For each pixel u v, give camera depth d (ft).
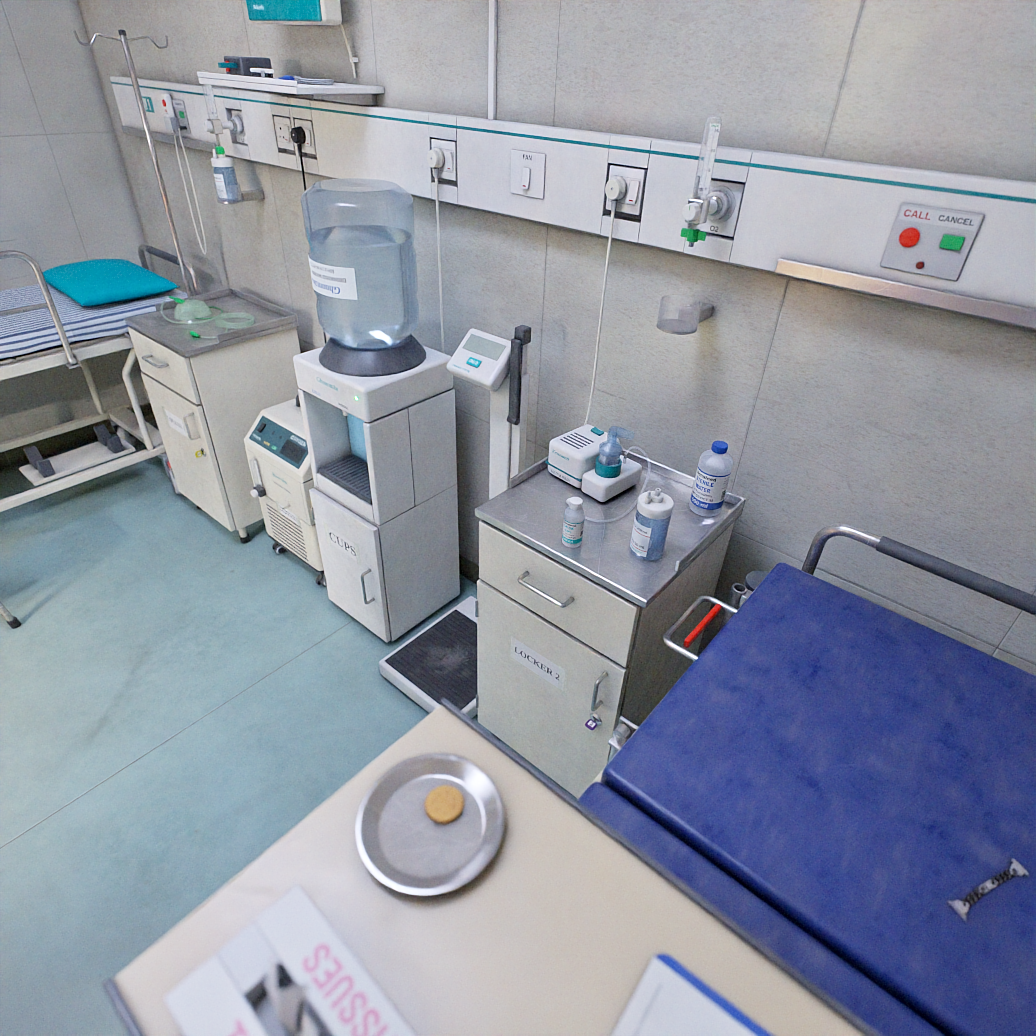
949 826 2.884
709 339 4.641
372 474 5.846
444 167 5.348
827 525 4.660
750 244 4.036
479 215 5.517
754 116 3.855
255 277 8.303
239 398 7.515
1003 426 3.704
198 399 7.164
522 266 5.450
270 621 7.361
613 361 5.261
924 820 2.903
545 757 5.459
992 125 3.197
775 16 3.580
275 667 6.820
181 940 1.885
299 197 7.012
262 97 6.472
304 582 7.917
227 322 7.536
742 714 3.340
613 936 1.936
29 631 7.101
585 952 1.899
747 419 4.713
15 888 4.964
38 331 7.286
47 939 4.693
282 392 7.922
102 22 8.086
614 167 4.396
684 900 2.027
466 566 7.973
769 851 2.762
